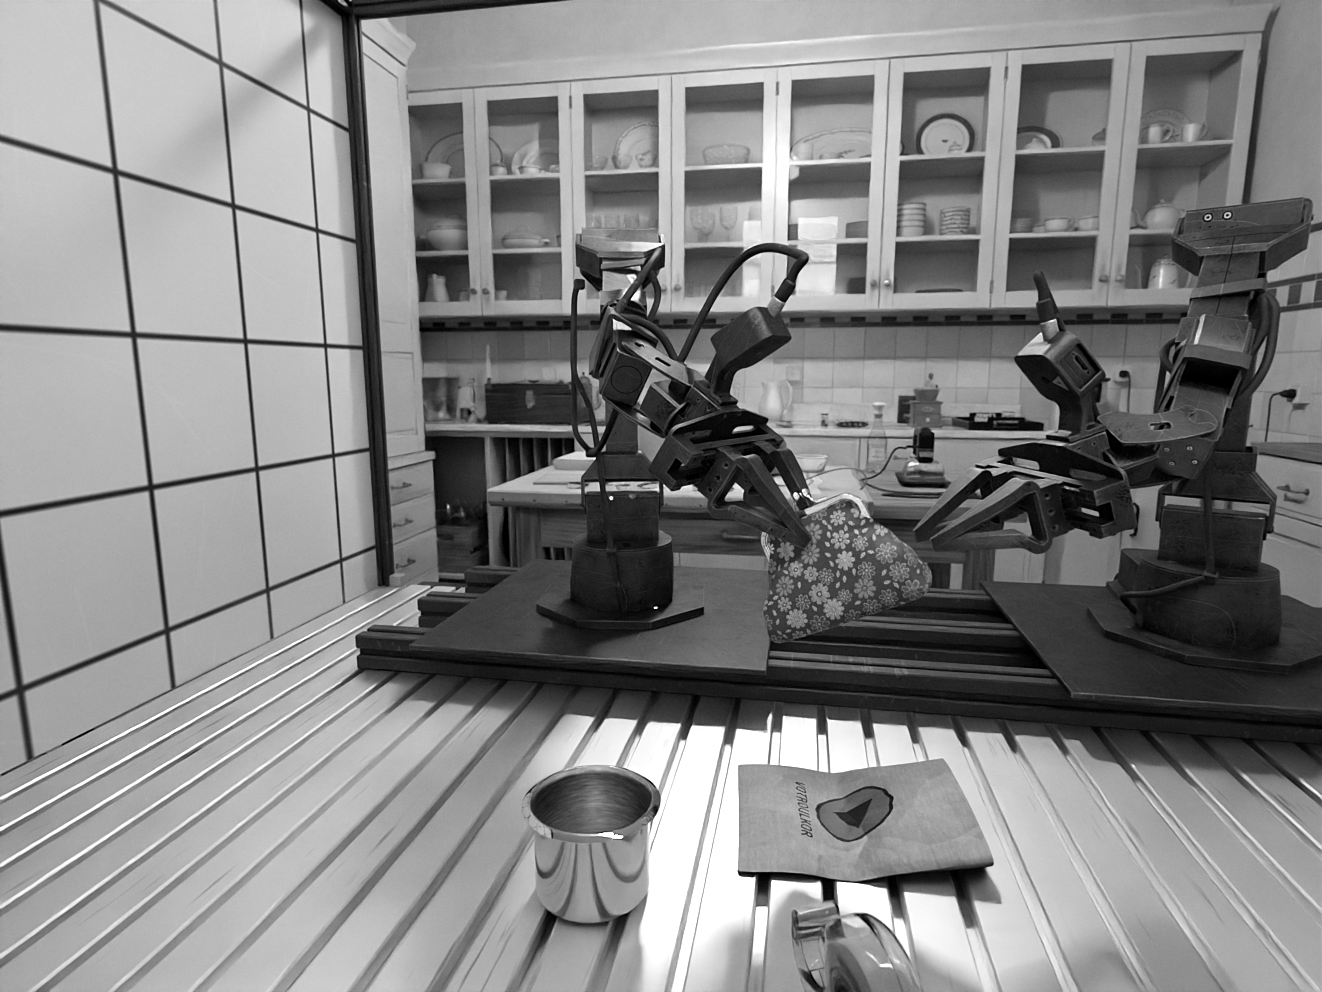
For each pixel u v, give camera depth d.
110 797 0.599
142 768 0.642
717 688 0.779
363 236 1.100
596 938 0.448
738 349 0.552
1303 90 2.797
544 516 1.998
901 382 3.773
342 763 0.650
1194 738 0.708
